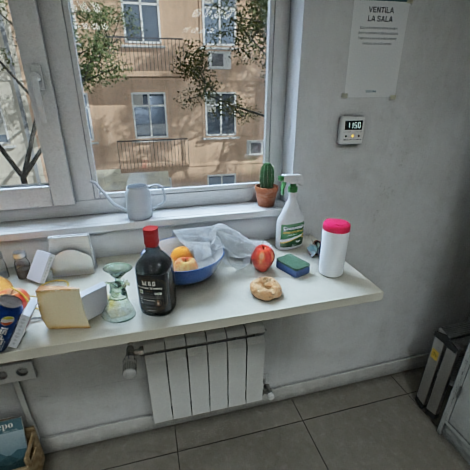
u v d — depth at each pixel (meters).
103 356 1.299
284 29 1.092
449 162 1.359
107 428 1.434
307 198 1.255
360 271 1.469
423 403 1.586
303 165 1.197
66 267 1.006
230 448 1.424
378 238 1.421
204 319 0.812
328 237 0.953
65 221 1.108
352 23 1.043
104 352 1.293
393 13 1.063
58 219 1.127
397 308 1.628
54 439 1.383
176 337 1.246
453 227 1.510
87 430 1.410
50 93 0.979
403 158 1.294
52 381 1.284
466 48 1.179
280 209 1.216
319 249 1.130
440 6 1.095
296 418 1.559
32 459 1.262
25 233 1.019
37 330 0.772
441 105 1.244
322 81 1.094
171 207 1.236
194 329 0.806
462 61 1.195
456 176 1.398
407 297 1.616
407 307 1.645
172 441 1.454
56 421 1.366
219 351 1.278
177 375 1.272
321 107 1.129
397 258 1.496
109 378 1.348
